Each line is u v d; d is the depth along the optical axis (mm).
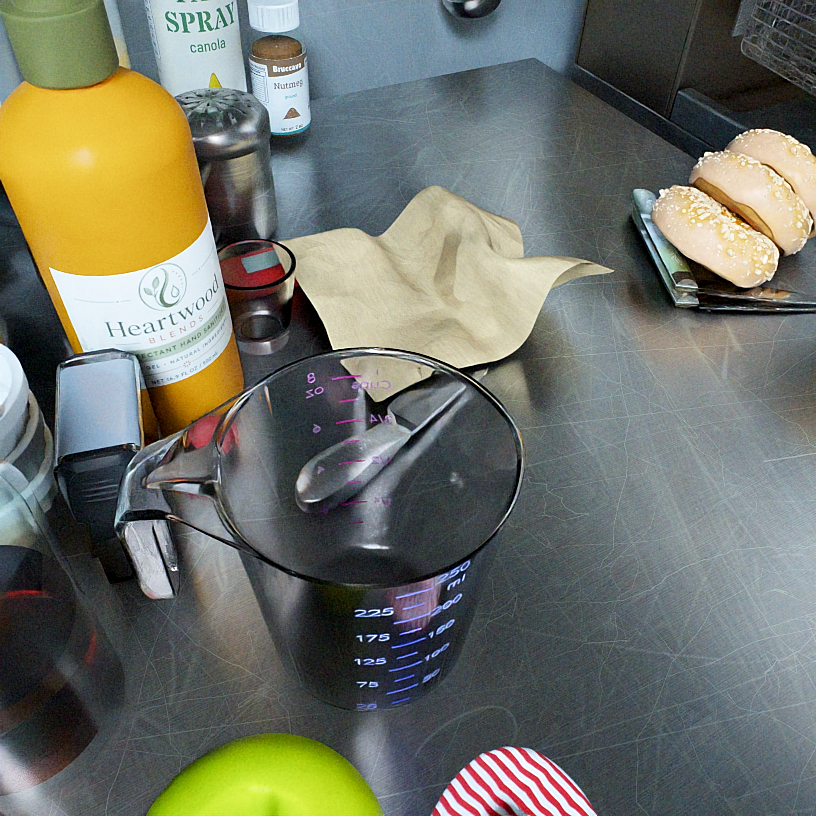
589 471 400
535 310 443
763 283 522
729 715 312
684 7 671
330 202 579
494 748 300
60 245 316
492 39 847
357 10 753
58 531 364
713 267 479
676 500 389
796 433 424
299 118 626
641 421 427
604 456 408
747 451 414
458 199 510
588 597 348
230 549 360
